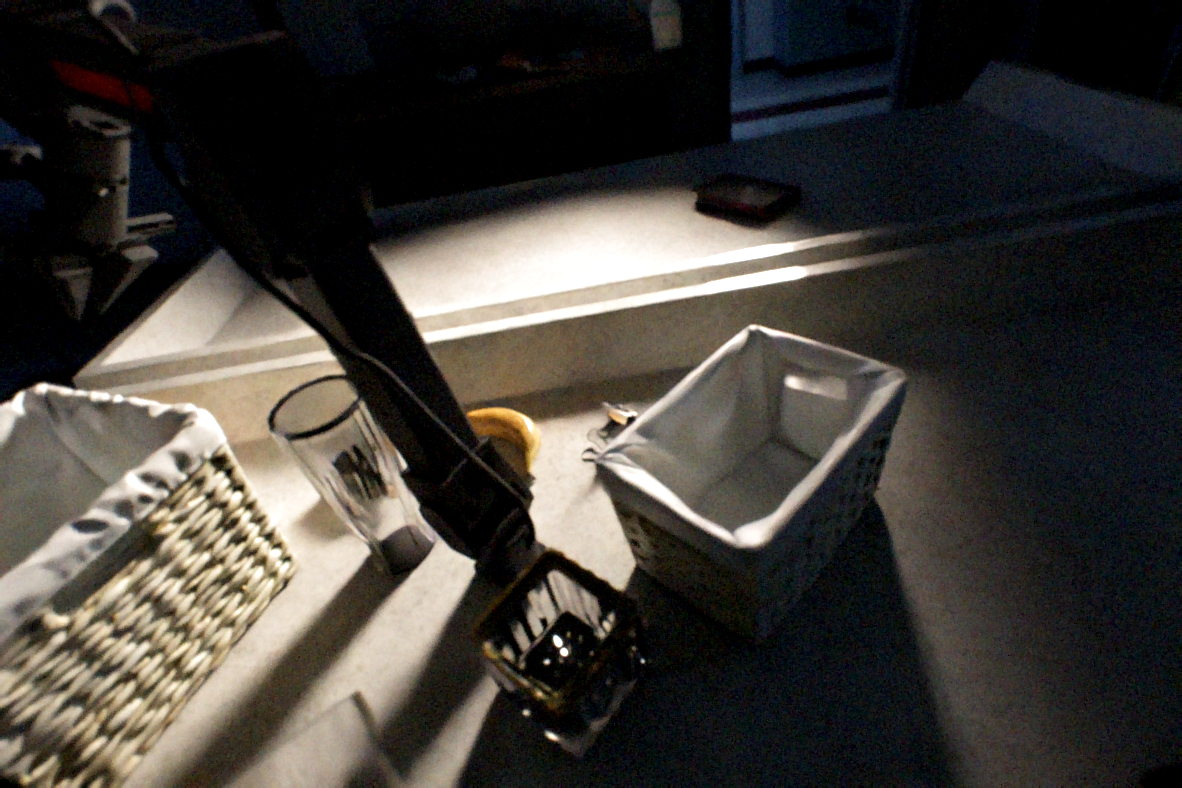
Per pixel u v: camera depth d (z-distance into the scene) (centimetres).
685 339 77.0
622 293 83.0
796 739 42.1
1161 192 78.3
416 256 121.6
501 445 71.8
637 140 323.6
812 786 39.7
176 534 48.5
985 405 63.7
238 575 54.7
